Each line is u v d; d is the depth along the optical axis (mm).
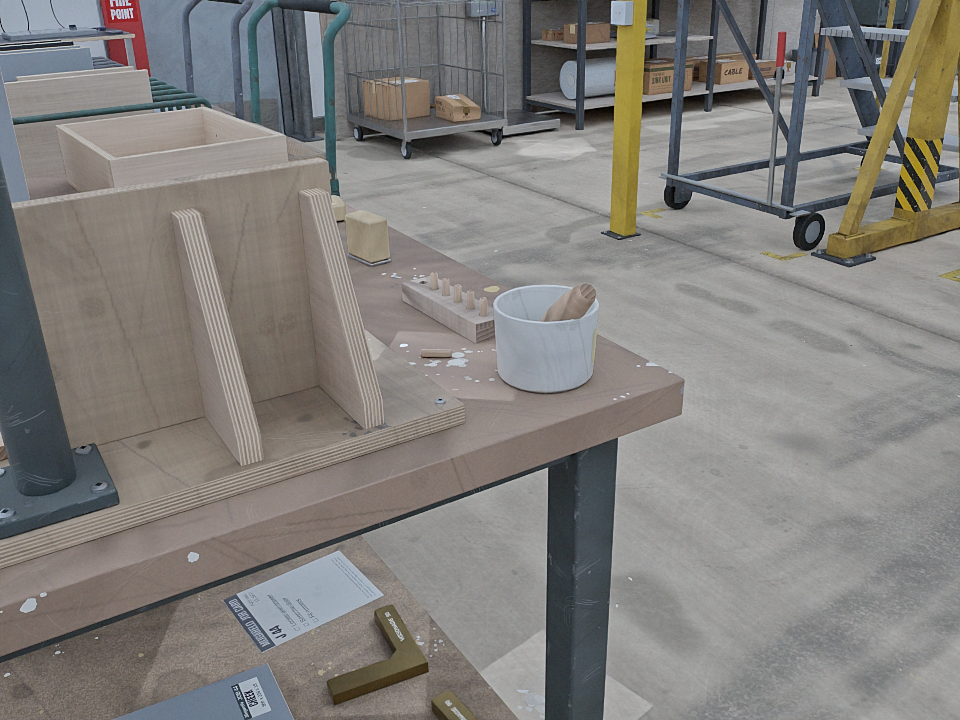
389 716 1200
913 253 3478
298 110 5880
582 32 5632
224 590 1445
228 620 1380
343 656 1304
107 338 669
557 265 3436
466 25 5941
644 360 855
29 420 586
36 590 564
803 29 3193
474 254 3581
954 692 1454
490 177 4754
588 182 4609
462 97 5484
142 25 4876
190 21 5357
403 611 1391
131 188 646
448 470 706
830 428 2253
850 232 3378
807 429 2251
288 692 1243
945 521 1883
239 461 662
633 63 3443
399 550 1840
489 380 823
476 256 3557
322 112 6047
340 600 1416
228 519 632
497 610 1667
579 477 849
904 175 3521
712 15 6170
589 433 776
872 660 1525
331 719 1197
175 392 712
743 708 1438
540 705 1455
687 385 2489
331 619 1376
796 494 1990
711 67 6298
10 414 581
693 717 1424
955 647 1547
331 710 1212
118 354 677
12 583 571
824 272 3301
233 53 2565
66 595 572
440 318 947
